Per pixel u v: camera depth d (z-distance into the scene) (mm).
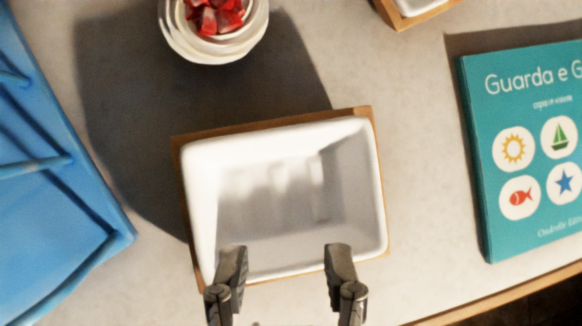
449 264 342
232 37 265
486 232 338
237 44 269
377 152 290
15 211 273
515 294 354
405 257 336
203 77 306
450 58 333
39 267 278
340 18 319
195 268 276
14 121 270
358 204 290
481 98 329
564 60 340
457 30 333
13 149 271
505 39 340
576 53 342
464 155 339
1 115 269
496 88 331
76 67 292
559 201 346
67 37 290
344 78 321
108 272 303
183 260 311
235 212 292
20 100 270
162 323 311
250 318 320
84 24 291
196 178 266
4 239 273
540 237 345
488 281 349
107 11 293
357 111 286
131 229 292
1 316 275
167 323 311
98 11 292
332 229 300
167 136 305
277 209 294
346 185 297
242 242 293
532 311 1251
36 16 285
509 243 340
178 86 304
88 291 301
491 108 331
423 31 329
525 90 335
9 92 269
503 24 339
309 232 299
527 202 340
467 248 344
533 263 356
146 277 308
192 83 306
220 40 264
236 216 292
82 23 291
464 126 338
